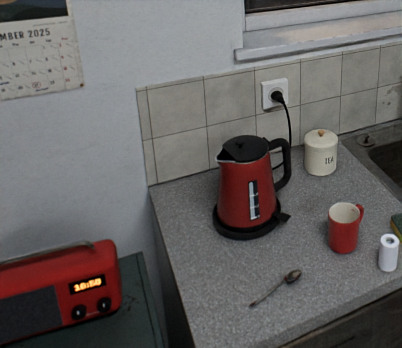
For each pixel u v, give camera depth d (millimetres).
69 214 1311
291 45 1462
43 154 1225
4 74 1119
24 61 1131
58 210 1293
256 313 1024
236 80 1424
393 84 1755
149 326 1029
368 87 1698
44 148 1222
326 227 1272
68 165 1266
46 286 950
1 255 1256
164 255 1258
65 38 1160
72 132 1244
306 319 1017
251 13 1553
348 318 1090
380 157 1659
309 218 1301
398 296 1158
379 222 1299
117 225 1394
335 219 1231
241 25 1384
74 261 987
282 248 1197
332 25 1634
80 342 988
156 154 1373
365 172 1503
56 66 1170
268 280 1105
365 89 1694
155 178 1396
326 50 1564
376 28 1625
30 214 1259
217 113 1429
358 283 1109
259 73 1456
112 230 1392
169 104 1343
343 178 1470
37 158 1221
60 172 1262
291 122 1578
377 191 1420
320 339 1061
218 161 1169
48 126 1209
